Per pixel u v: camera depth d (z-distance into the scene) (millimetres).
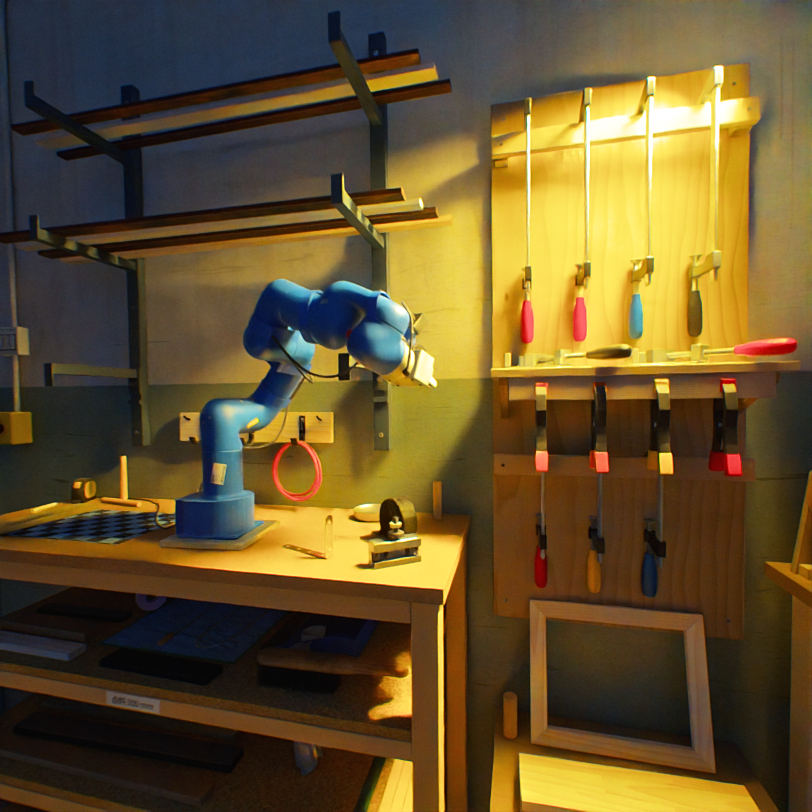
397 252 1155
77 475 1425
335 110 1105
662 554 917
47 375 1079
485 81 1090
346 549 882
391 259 1160
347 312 809
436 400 1143
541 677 1027
